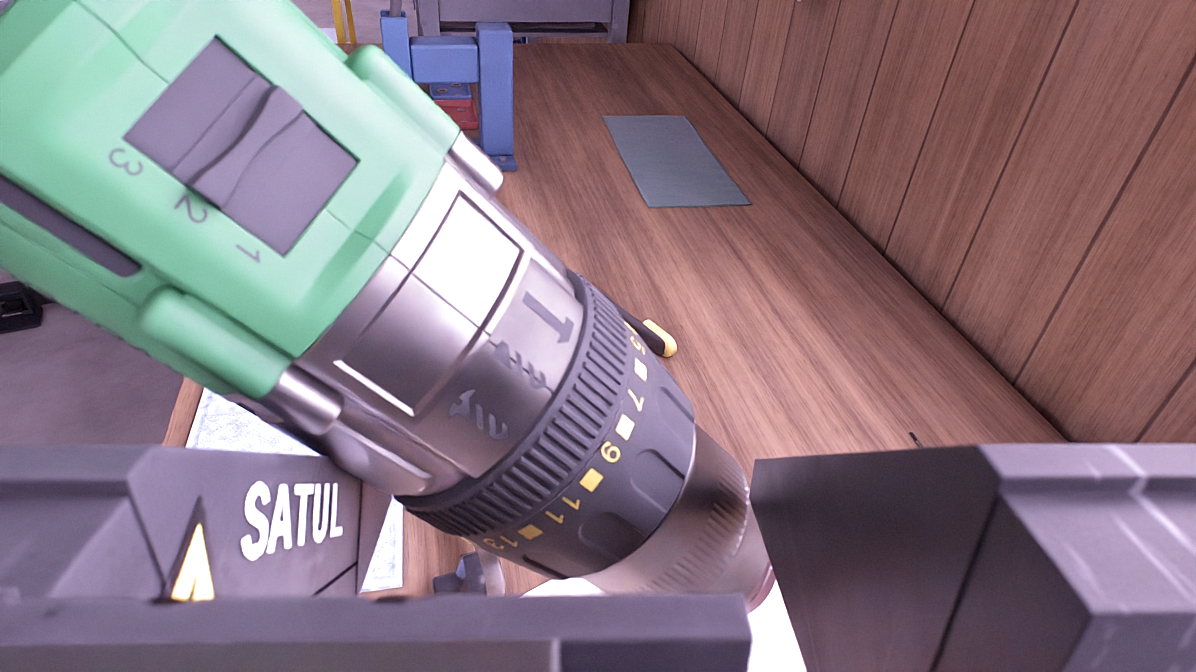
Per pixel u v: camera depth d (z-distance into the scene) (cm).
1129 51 64.8
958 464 7.6
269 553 9.7
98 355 193.9
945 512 7.8
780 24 125.3
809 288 91.7
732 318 85.5
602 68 155.9
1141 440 66.8
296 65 9.3
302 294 9.6
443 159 10.8
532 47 164.7
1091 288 70.5
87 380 186.1
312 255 9.6
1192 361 61.7
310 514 11.2
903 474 8.8
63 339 198.2
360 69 10.2
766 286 91.5
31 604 5.2
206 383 10.9
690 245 98.4
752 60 136.8
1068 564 6.1
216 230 8.9
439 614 5.1
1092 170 69.3
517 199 106.0
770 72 130.3
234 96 8.9
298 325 9.6
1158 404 64.9
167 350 9.4
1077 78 70.0
